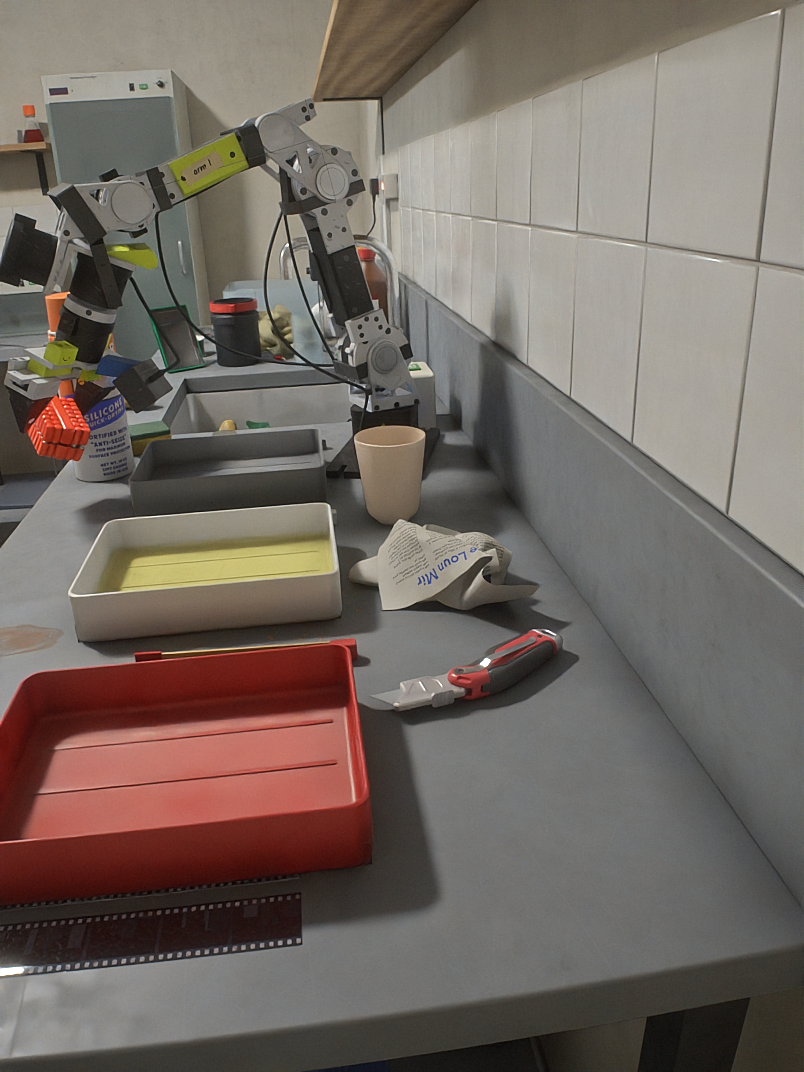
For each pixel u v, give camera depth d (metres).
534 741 0.554
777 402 0.430
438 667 0.644
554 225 0.773
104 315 0.899
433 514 0.940
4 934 0.416
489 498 0.981
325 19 2.616
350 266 0.994
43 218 2.734
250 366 1.764
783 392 0.423
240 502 0.965
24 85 2.568
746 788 0.465
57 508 1.003
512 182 0.903
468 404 1.184
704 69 0.467
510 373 0.927
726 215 0.462
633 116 0.572
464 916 0.422
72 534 0.923
